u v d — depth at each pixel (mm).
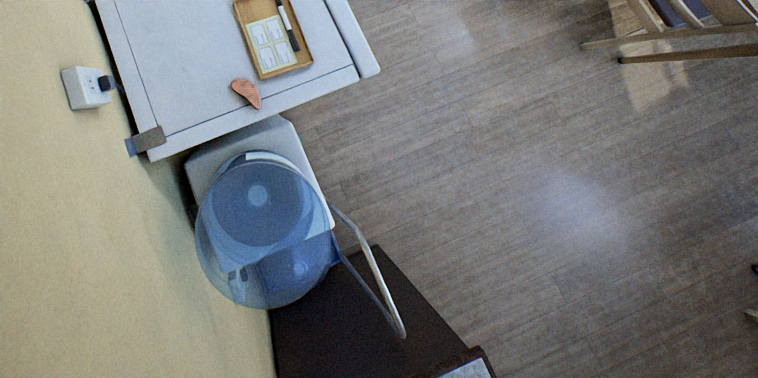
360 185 2017
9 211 406
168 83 900
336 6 944
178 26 932
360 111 2105
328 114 2101
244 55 916
